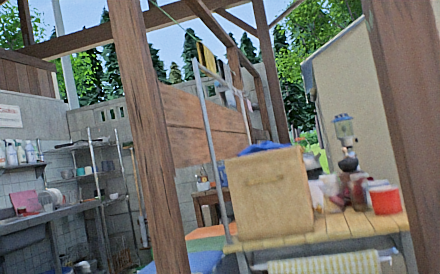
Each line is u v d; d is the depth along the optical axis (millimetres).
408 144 834
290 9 4123
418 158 830
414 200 835
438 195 820
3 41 18068
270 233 1147
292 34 48597
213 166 1172
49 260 3666
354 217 1217
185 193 4204
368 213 1238
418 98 829
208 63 1853
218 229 2483
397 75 839
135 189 4352
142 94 1024
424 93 826
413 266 1042
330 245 1101
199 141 1454
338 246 1096
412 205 852
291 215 1132
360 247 1119
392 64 842
